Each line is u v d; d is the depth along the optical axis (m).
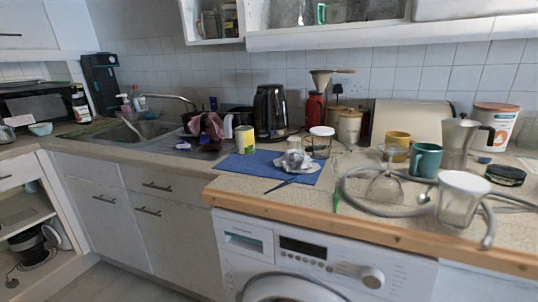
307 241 0.616
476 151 0.896
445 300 0.681
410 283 0.544
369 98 1.126
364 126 1.071
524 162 0.795
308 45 0.866
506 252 0.461
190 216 0.994
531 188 0.652
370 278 0.556
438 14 0.693
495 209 0.557
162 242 1.156
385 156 0.847
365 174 0.762
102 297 1.380
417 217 0.557
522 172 0.676
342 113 1.006
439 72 0.986
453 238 0.491
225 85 1.400
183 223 1.031
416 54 0.993
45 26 1.404
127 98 1.759
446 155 0.763
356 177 0.747
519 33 0.651
